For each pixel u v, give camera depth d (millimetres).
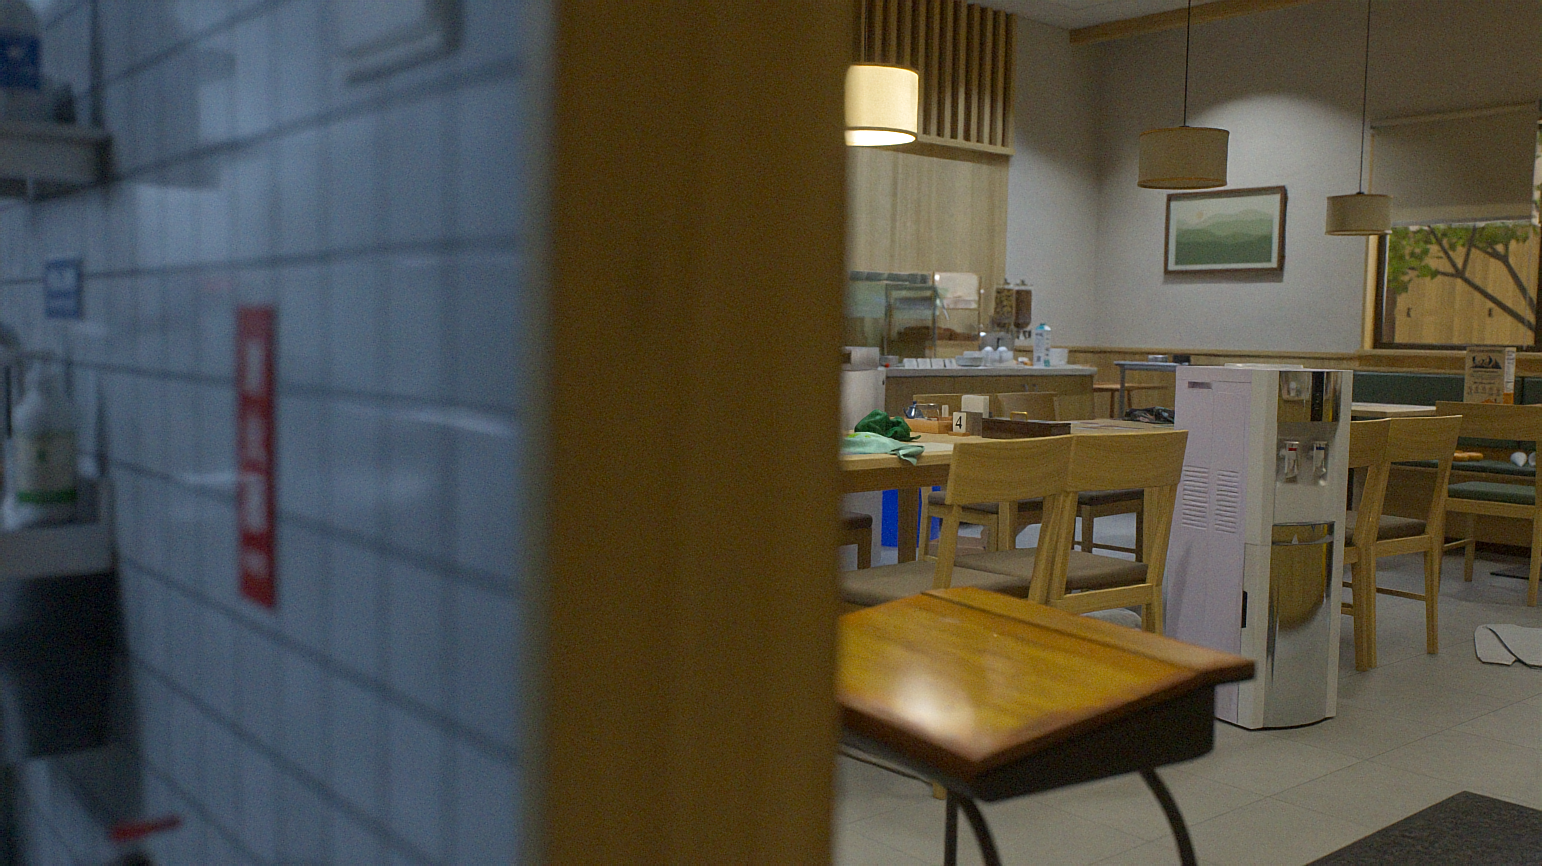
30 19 1378
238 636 1133
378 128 889
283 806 1064
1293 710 3612
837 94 841
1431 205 7318
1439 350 7428
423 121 838
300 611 1023
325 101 955
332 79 945
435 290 833
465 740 821
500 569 781
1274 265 8041
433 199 831
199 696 1220
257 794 1110
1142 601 3506
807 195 831
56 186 1572
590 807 760
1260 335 8137
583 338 736
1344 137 7699
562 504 734
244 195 1088
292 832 1051
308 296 991
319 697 999
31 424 1402
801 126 824
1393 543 4403
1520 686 4124
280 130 1023
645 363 763
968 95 8116
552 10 711
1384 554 4377
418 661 868
